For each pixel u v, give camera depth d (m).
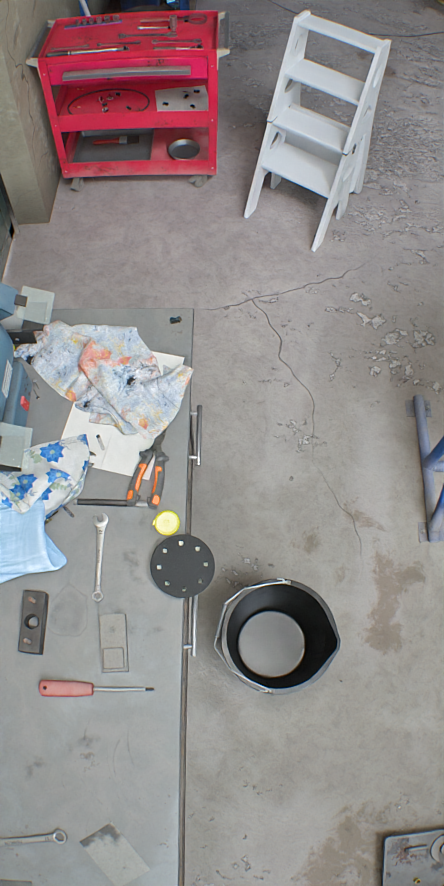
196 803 1.785
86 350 1.357
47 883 0.967
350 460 2.250
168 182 2.790
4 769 1.060
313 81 2.148
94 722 1.105
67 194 2.763
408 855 1.695
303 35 2.098
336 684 1.941
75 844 1.006
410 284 2.570
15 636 1.166
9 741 1.083
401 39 3.428
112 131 2.771
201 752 1.853
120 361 1.376
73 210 2.720
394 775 1.816
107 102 2.497
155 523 1.251
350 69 3.227
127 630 1.177
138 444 1.328
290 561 2.104
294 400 2.342
